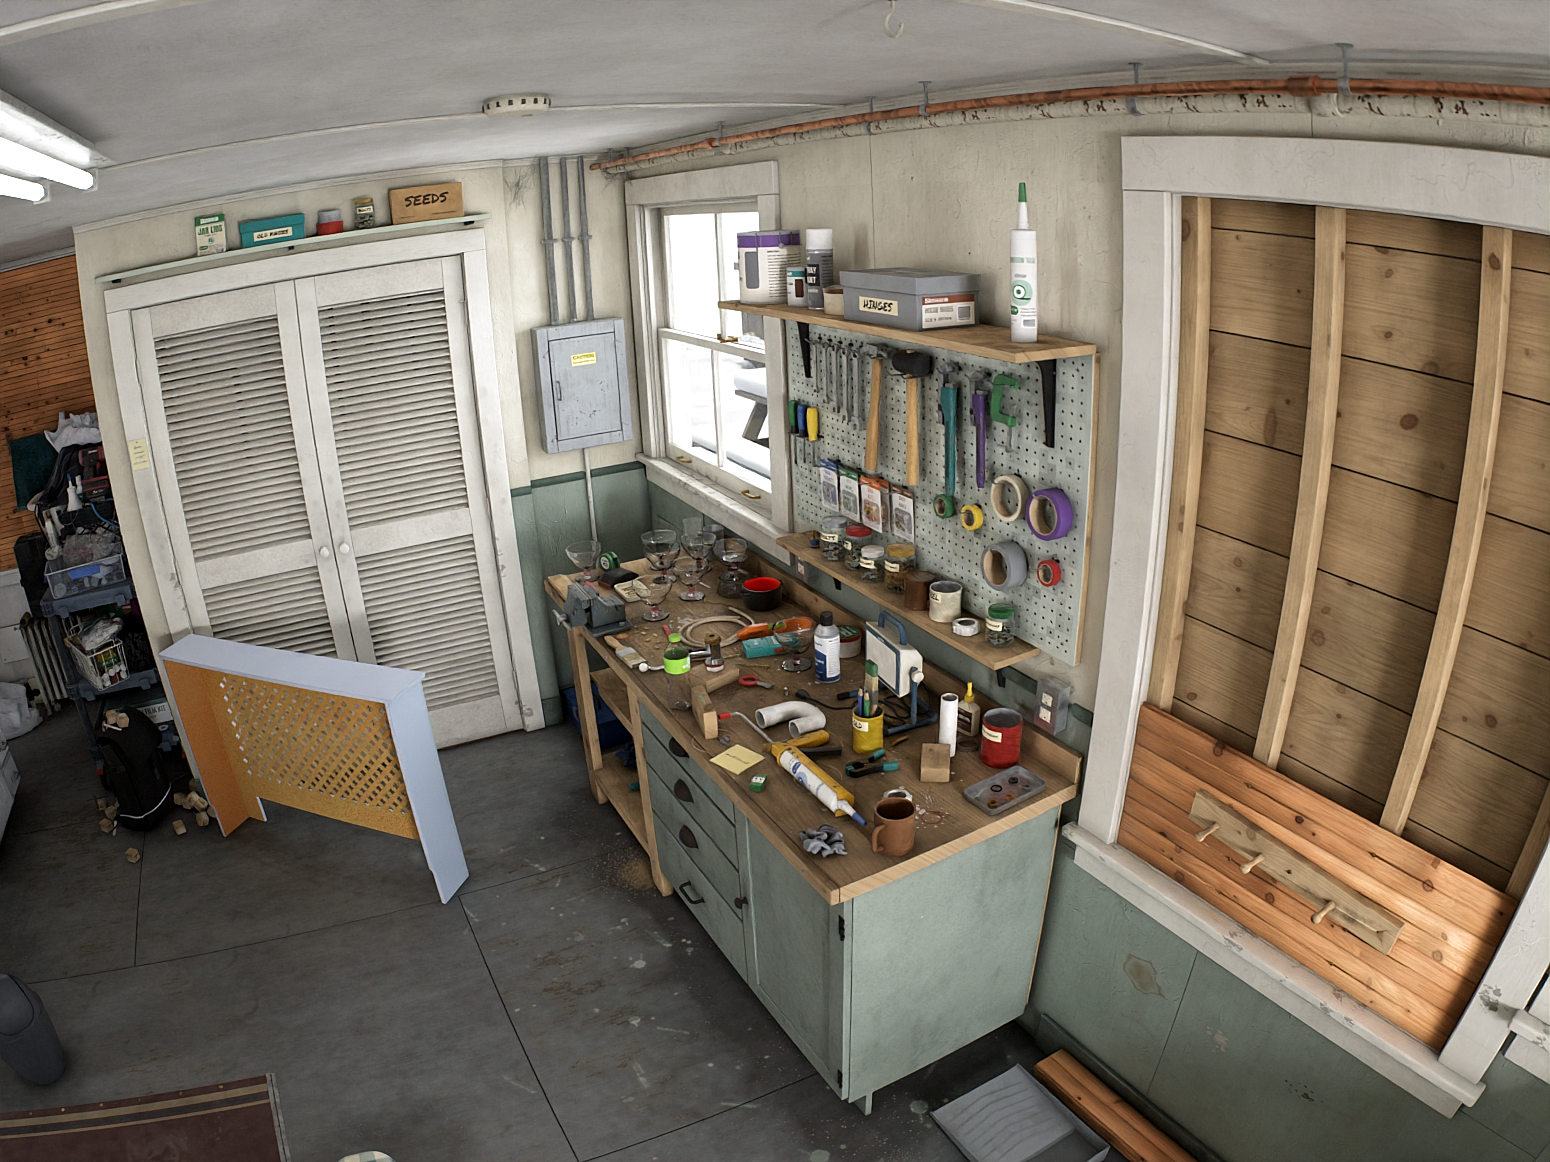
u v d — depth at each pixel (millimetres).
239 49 869
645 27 1128
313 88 1223
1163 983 1827
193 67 895
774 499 3027
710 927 2617
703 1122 2099
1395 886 1279
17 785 3204
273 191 2977
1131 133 1532
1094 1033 2061
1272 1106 1534
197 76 949
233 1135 1892
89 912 2682
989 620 2061
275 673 2828
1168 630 1736
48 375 3845
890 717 2330
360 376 3342
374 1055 2266
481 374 3540
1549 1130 926
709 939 2792
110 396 2884
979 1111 2021
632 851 3236
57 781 3474
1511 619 1109
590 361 3726
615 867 3150
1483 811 1170
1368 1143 1295
